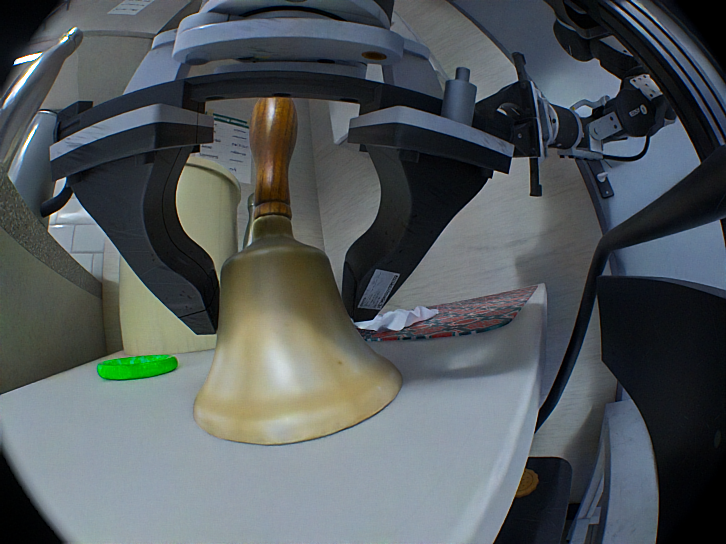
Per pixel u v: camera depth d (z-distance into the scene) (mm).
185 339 248
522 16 402
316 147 951
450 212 76
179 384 95
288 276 70
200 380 106
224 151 651
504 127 74
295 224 822
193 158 291
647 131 111
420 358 108
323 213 905
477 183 73
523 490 179
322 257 83
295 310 67
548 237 402
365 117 64
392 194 81
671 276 248
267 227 84
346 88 53
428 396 62
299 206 852
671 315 56
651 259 299
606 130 151
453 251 558
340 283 839
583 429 302
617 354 151
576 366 346
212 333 73
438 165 65
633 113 115
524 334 97
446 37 501
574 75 365
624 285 134
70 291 160
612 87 285
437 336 147
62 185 219
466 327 148
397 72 55
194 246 72
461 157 56
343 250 826
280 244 74
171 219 62
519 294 276
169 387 87
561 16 132
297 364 58
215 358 63
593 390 308
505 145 57
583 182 335
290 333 63
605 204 391
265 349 59
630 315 123
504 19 456
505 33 476
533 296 231
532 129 176
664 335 64
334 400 53
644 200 301
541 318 121
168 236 59
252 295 65
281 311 65
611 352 169
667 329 60
